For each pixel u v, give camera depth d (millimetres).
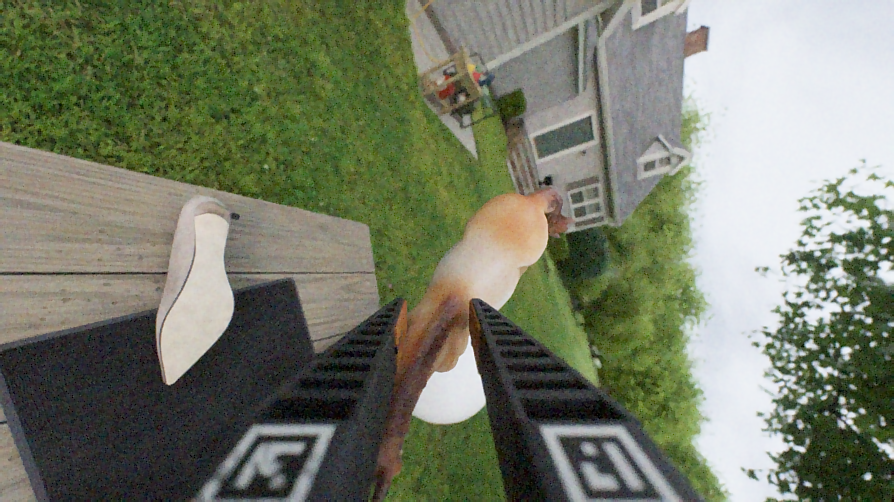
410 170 2827
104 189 369
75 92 895
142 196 401
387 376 101
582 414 75
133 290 374
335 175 1834
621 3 4551
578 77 8448
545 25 4878
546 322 9154
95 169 365
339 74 2095
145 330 373
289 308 558
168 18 1159
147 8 1117
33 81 816
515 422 66
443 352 146
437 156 3569
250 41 1498
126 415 344
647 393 40966
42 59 852
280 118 1568
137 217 392
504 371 85
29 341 296
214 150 1230
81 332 327
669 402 39380
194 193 457
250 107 1387
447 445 2417
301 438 60
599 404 74
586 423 65
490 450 3128
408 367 127
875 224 5707
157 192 416
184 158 1100
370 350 98
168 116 1086
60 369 309
